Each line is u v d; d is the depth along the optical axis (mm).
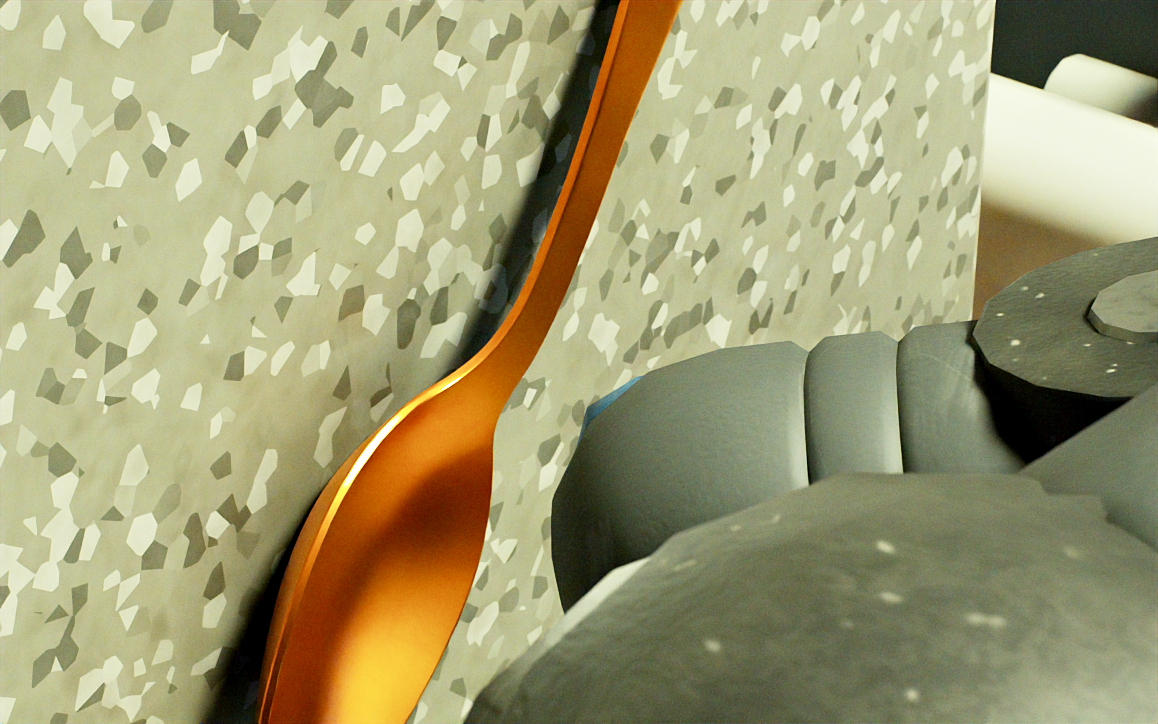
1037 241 448
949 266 322
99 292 215
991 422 160
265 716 236
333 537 248
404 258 243
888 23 293
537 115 251
